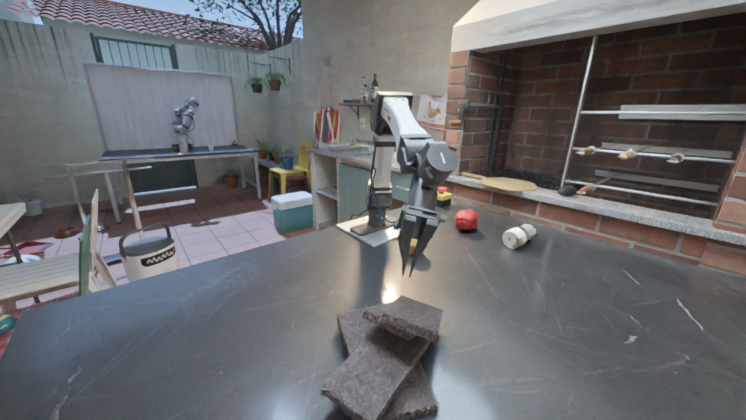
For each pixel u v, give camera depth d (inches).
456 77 57.58
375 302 24.39
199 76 161.14
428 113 91.35
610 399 16.34
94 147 152.83
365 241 35.58
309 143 154.99
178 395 16.11
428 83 93.68
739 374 18.10
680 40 48.43
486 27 51.30
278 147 176.36
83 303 23.60
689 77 48.43
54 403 15.55
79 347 19.24
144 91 148.11
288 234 120.07
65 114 143.27
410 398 15.57
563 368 18.30
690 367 18.55
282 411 15.35
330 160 121.72
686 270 30.50
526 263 31.35
